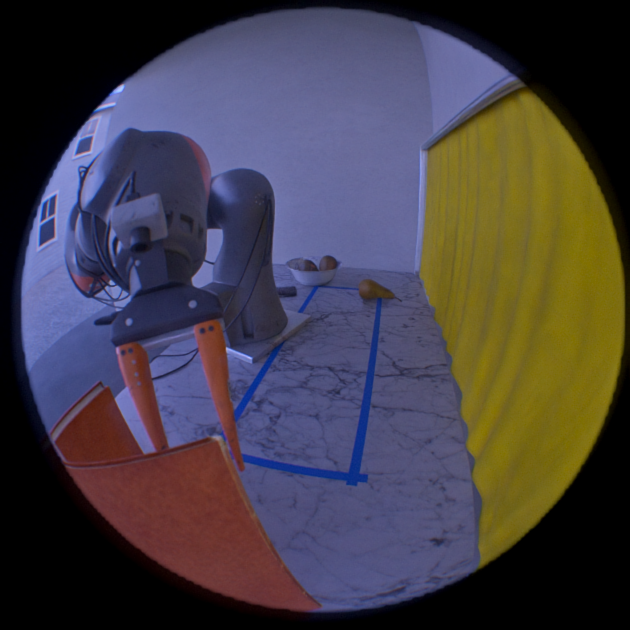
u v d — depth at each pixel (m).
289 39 1.301
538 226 0.279
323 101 1.514
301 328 0.883
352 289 1.184
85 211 0.220
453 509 0.332
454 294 0.751
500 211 0.418
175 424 0.500
